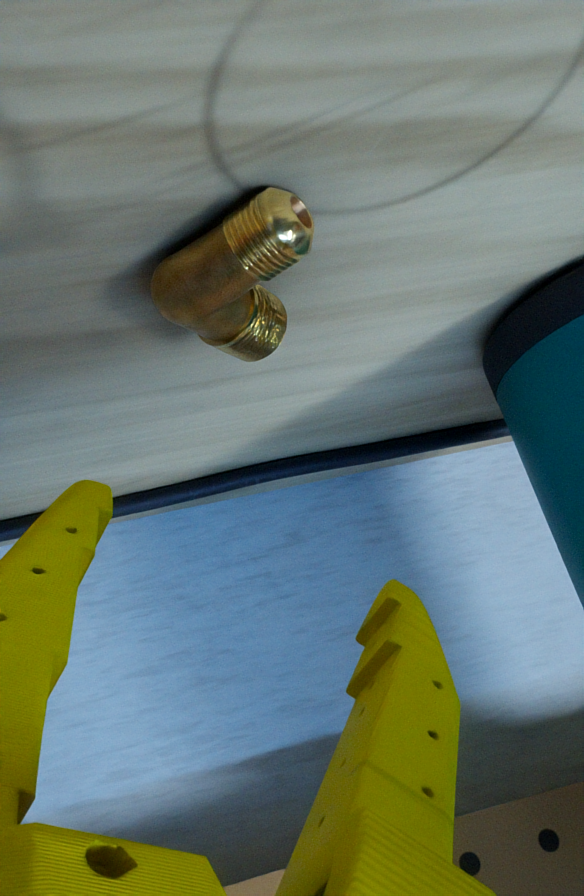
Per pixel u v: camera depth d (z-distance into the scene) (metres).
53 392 0.261
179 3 0.163
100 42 0.166
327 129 0.199
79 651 0.339
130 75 0.173
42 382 0.255
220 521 0.365
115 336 0.244
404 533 0.373
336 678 0.347
